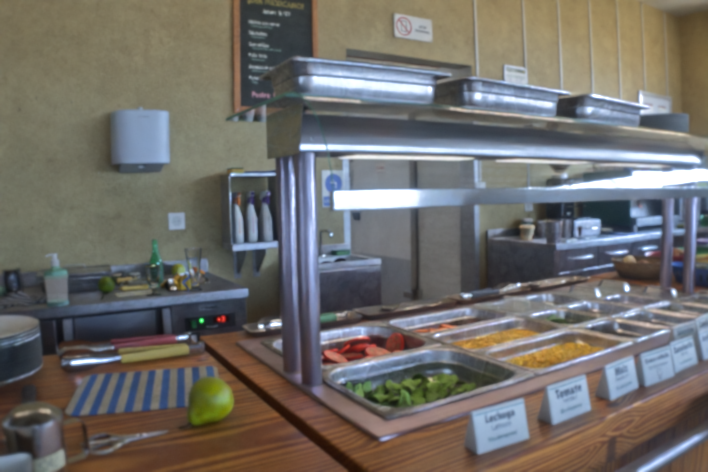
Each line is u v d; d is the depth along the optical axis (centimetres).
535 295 171.4
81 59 251.6
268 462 69.5
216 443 75.1
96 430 78.2
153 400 90.5
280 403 91.2
